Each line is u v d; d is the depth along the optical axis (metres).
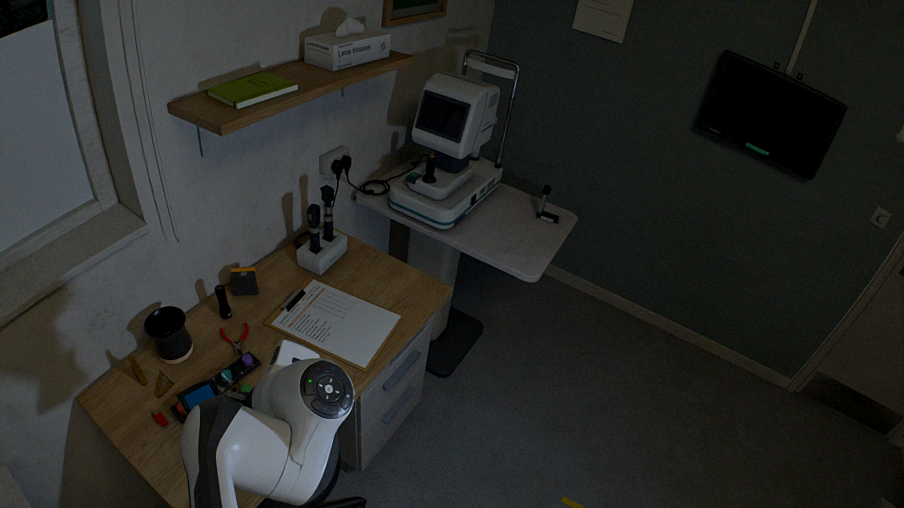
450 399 2.014
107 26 0.713
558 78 2.119
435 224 1.587
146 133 0.909
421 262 1.952
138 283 1.053
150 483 0.855
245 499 0.877
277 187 1.384
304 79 1.092
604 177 2.263
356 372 1.172
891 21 1.187
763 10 1.489
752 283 2.102
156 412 0.979
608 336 2.424
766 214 1.906
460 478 1.736
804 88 1.497
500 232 1.647
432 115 1.481
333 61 1.139
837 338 1.948
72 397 0.964
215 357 1.137
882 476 1.801
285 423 0.529
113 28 0.726
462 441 1.863
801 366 2.145
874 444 1.970
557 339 2.365
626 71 1.936
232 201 1.241
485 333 2.337
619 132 2.104
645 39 1.817
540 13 1.990
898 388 1.843
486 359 2.211
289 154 1.367
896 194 1.498
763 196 1.875
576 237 2.526
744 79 1.618
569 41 1.996
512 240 1.620
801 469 1.854
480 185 1.708
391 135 1.827
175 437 0.950
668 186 2.108
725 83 1.670
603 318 2.525
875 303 1.764
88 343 0.968
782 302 2.054
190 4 0.852
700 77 1.776
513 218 1.726
